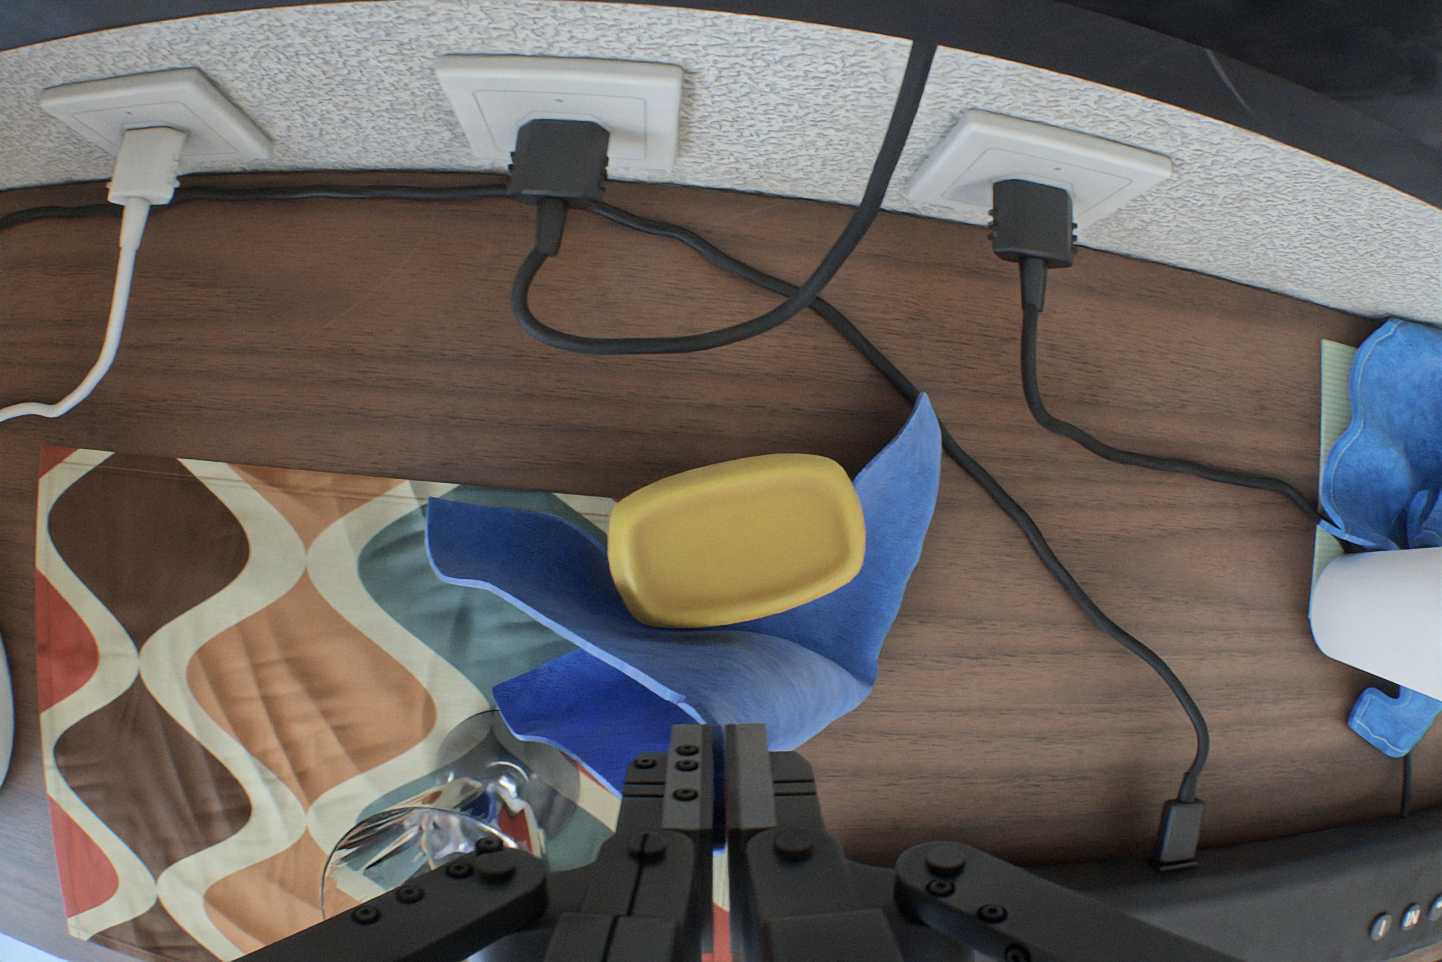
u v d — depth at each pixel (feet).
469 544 1.160
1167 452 1.336
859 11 0.343
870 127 1.014
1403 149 0.342
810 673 0.917
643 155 1.099
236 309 1.208
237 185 1.207
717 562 0.792
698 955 0.350
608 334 1.259
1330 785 1.371
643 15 0.784
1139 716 1.329
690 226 1.271
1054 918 0.286
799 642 1.259
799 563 0.798
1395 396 1.367
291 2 0.333
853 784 1.285
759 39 0.820
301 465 1.217
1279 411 1.359
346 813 1.214
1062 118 0.904
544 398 1.251
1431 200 0.386
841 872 0.329
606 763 0.794
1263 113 0.356
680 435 1.267
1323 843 1.253
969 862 0.330
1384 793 1.387
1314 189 0.921
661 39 0.833
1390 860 1.182
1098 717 1.322
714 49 0.850
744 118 1.026
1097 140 0.925
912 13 0.339
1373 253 1.075
